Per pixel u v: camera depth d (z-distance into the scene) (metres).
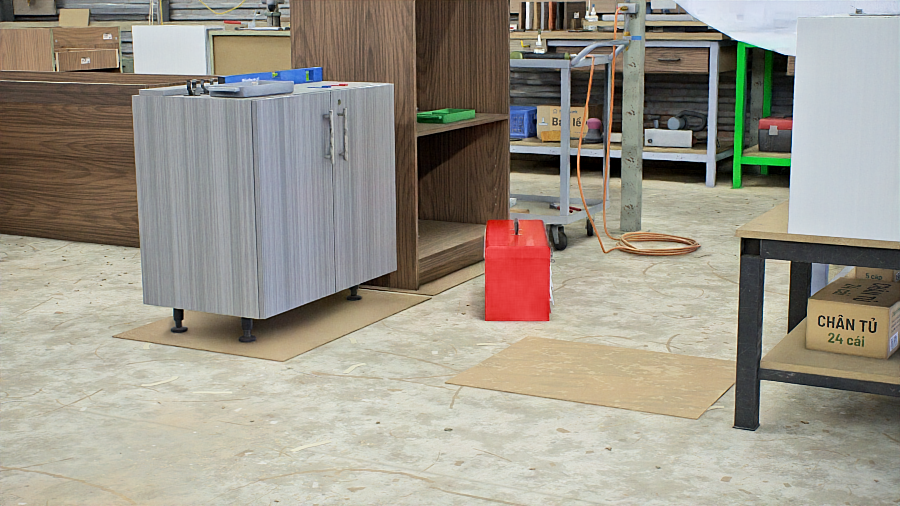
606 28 8.186
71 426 3.279
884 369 3.086
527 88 8.536
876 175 2.944
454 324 4.268
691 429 3.214
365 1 4.627
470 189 5.450
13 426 3.283
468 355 3.897
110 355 3.932
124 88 4.775
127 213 5.631
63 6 10.236
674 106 8.093
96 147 5.647
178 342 4.056
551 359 3.829
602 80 8.273
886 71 2.893
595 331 4.163
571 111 7.894
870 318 3.172
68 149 5.725
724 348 3.949
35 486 2.875
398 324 4.275
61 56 7.470
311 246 4.116
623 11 5.626
